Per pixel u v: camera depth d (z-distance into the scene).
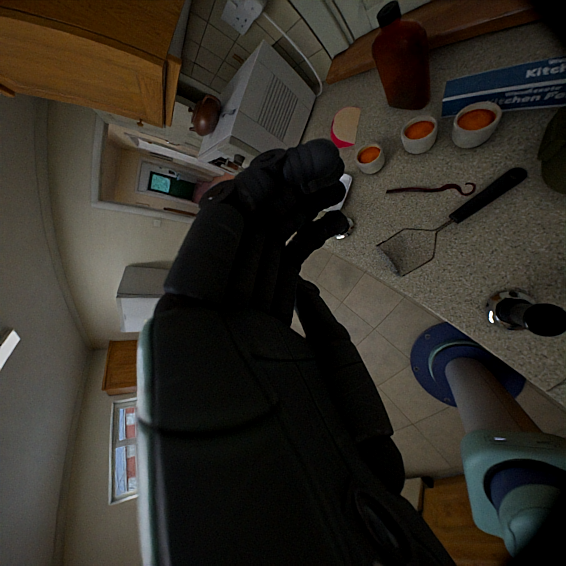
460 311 0.126
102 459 1.052
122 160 2.773
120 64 0.192
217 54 0.337
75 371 1.574
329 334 0.055
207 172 3.559
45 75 0.190
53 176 0.911
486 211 0.096
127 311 1.364
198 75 0.463
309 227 0.079
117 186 3.031
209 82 0.499
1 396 0.477
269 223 0.061
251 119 0.343
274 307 0.072
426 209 0.173
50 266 1.191
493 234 0.090
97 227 1.347
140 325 1.540
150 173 5.081
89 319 1.880
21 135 0.544
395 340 0.642
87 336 2.016
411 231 0.198
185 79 0.506
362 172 0.275
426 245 0.176
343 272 1.003
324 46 0.214
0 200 0.538
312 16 0.149
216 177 3.667
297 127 0.398
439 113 0.121
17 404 0.579
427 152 0.156
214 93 0.583
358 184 0.287
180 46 0.282
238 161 0.448
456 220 0.125
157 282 1.645
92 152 0.974
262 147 0.404
